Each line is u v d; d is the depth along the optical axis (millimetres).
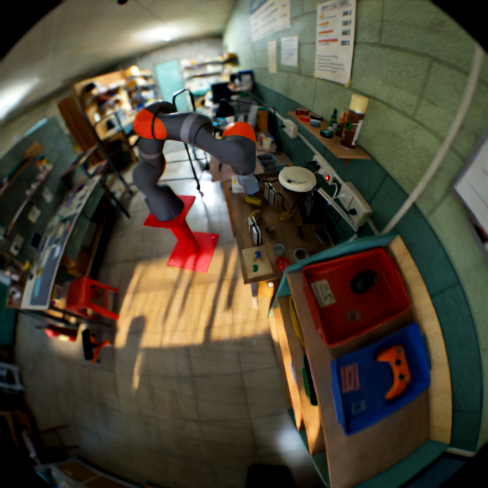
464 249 207
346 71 378
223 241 1763
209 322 1351
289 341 635
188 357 1197
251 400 1002
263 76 1214
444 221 260
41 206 1019
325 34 326
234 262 1632
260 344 1239
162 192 999
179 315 1387
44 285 754
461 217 207
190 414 934
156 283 1553
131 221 2027
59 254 895
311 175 549
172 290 1512
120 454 576
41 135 815
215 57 3413
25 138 603
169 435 805
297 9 316
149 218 1183
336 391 280
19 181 675
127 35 1083
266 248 824
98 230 1765
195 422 896
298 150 1068
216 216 1949
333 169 732
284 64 772
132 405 925
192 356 1201
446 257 265
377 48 201
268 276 750
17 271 839
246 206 975
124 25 701
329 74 468
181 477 540
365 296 437
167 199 1055
